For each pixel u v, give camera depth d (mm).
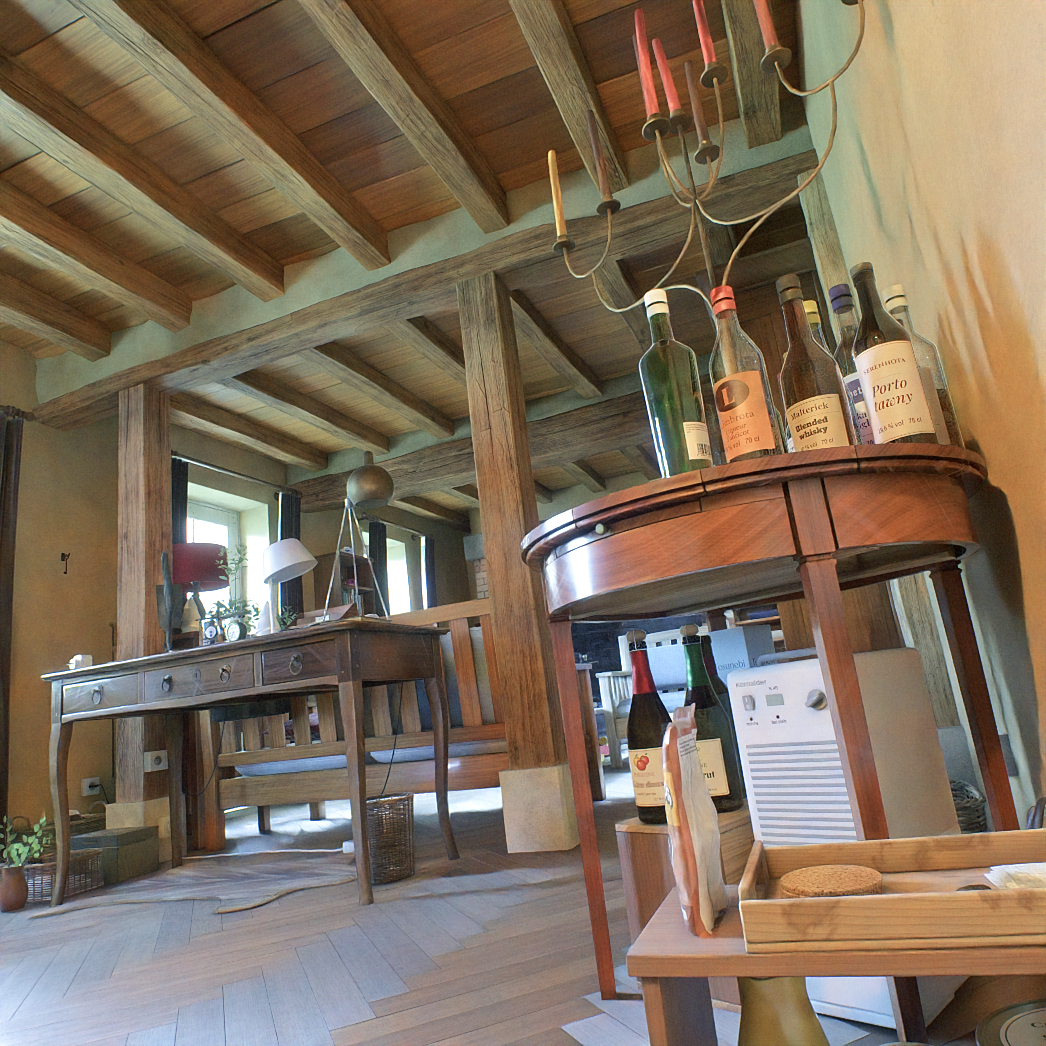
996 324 1007
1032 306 860
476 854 2464
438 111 2402
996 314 997
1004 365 1011
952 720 2046
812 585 943
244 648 2262
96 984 1527
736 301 2999
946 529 1014
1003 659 1379
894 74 1238
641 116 2590
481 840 2715
